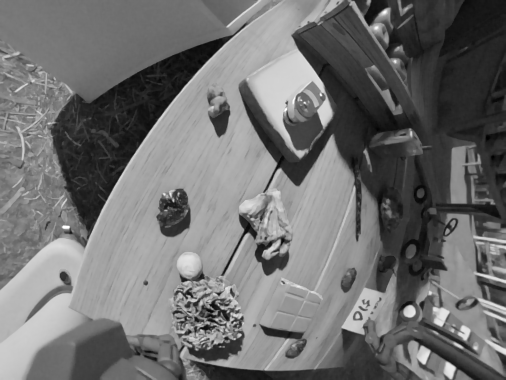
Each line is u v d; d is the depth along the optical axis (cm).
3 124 59.1
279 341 29.3
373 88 33.2
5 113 59.5
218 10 25.0
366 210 38.9
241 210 25.8
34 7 34.9
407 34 46.4
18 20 40.9
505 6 250.8
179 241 23.5
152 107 89.1
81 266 18.2
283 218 26.9
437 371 262.9
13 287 42.6
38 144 63.3
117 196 20.7
